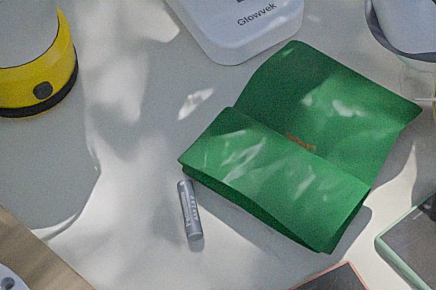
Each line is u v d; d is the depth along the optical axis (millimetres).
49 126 594
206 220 553
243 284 528
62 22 581
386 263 537
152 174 572
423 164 579
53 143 586
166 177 571
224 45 605
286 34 633
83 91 611
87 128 593
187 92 612
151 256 538
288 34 635
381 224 553
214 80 618
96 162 577
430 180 572
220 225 551
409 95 613
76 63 605
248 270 533
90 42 637
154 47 635
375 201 563
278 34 626
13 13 514
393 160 581
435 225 541
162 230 548
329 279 519
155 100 607
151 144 586
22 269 519
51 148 583
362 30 647
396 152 585
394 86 617
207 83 617
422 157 583
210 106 605
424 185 570
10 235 532
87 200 560
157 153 582
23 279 515
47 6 535
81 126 594
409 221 542
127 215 554
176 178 571
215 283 528
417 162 580
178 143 587
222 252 540
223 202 561
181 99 608
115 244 542
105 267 533
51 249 540
